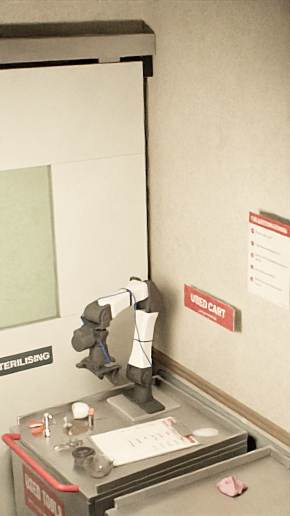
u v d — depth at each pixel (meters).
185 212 3.276
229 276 3.136
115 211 3.320
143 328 3.214
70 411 3.282
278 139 2.772
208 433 3.147
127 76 3.185
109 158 3.240
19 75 2.957
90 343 2.987
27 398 3.338
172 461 2.938
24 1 2.971
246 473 2.917
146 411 3.253
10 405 3.305
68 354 3.385
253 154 2.887
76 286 3.318
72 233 3.243
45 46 2.966
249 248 2.917
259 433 3.180
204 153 3.104
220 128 3.000
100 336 3.024
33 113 3.023
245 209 2.982
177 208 3.314
